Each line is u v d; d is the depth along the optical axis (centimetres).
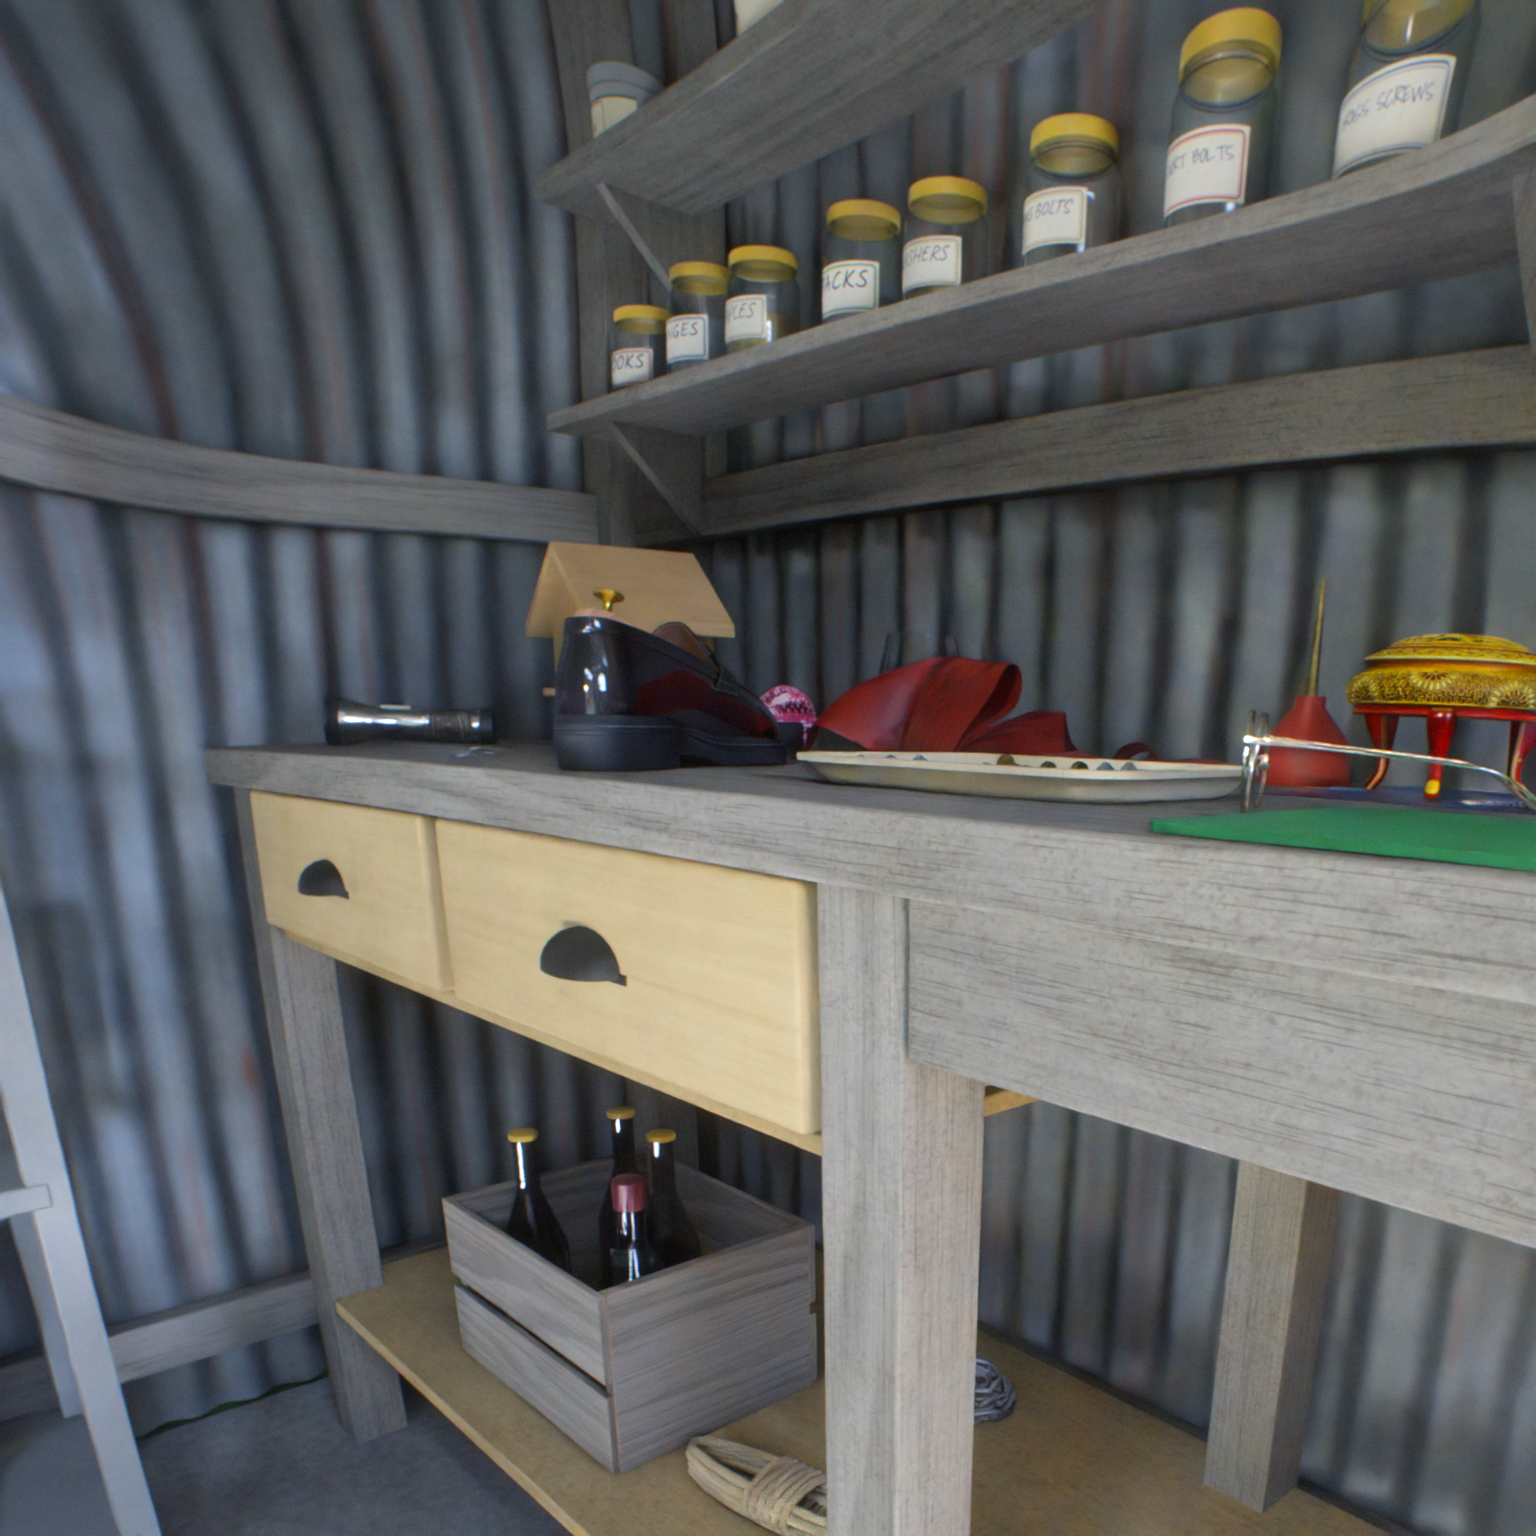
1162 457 106.9
